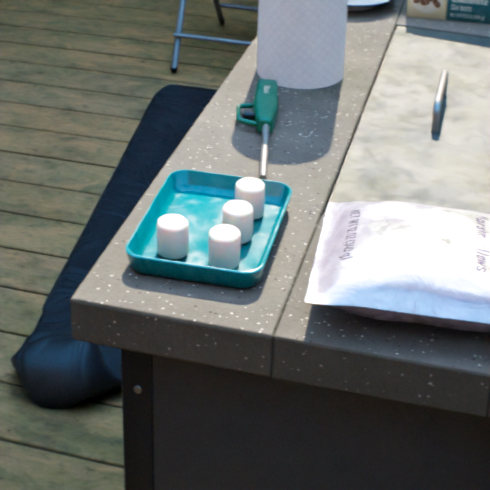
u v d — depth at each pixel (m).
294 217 1.204
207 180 1.241
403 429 1.060
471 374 0.974
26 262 2.437
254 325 1.025
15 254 2.464
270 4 1.492
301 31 1.485
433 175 1.306
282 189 1.223
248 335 1.018
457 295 0.985
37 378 1.990
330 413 1.074
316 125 1.414
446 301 0.985
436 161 1.338
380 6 1.841
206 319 1.031
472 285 0.990
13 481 1.835
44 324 2.225
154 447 1.145
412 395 0.997
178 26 3.402
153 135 3.003
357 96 1.501
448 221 1.066
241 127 1.401
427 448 1.061
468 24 1.781
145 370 1.108
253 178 1.196
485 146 1.381
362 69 1.588
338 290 0.999
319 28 1.486
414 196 1.258
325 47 1.501
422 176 1.302
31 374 1.993
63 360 1.985
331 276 1.015
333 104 1.474
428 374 0.985
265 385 1.081
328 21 1.488
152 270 1.085
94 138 2.995
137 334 1.048
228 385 1.092
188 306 1.048
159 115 3.120
